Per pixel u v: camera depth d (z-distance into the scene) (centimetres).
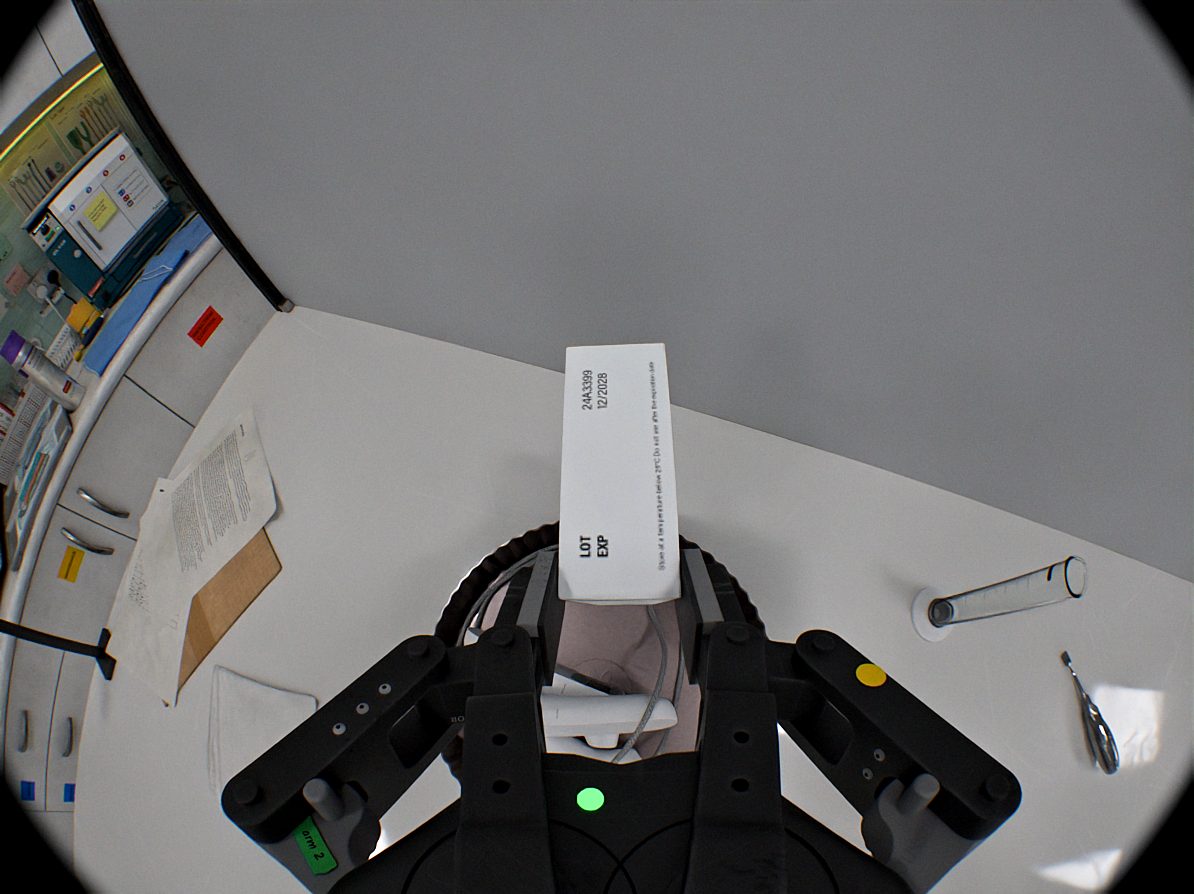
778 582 33.2
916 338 23.0
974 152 12.3
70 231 45.1
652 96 17.5
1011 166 11.6
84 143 45.3
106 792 19.3
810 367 30.0
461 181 26.8
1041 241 13.2
